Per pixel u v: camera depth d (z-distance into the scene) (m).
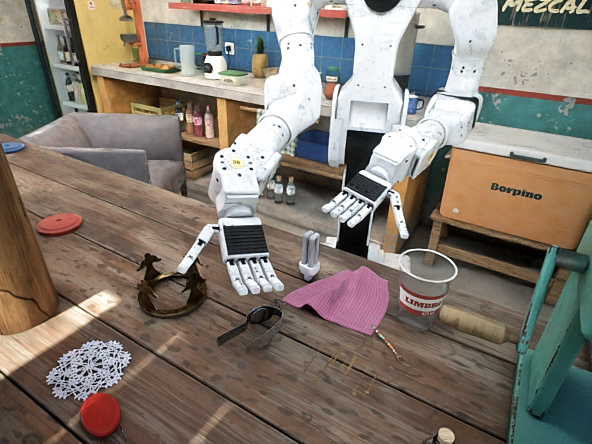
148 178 1.951
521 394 0.531
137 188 1.099
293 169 3.223
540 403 0.489
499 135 2.051
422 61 2.377
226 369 0.571
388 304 0.706
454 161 2.048
